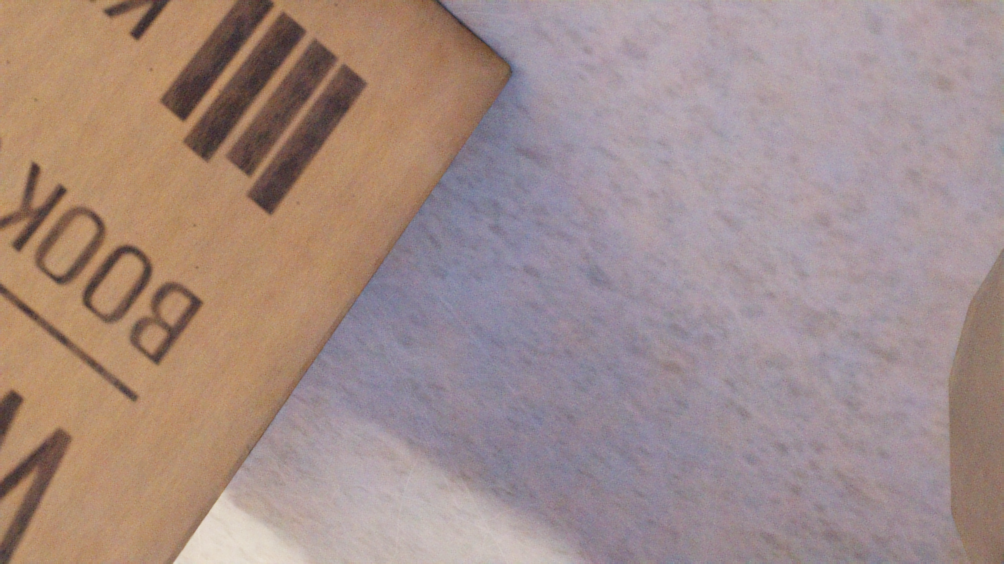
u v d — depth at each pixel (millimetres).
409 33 582
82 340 528
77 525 518
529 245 640
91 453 523
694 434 664
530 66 590
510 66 592
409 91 578
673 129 582
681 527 699
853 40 535
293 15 570
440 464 734
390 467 749
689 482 681
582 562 736
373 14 579
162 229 543
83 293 531
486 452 718
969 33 519
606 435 684
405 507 761
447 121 580
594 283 638
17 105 536
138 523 523
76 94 543
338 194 563
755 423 648
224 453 536
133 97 548
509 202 631
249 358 544
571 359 666
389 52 578
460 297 670
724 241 602
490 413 703
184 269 543
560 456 702
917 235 569
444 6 589
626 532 714
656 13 558
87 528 518
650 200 605
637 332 644
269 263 551
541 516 729
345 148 567
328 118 567
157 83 551
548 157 611
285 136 561
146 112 549
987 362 81
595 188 611
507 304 662
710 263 611
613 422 678
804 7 535
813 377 624
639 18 561
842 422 631
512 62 592
